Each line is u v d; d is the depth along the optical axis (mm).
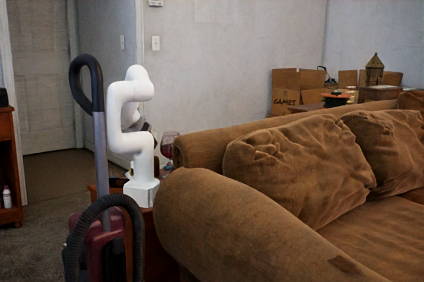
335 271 973
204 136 1496
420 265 1286
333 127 1652
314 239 1073
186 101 3601
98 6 3685
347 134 1664
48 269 2096
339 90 4065
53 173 3560
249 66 3993
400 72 3955
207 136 1502
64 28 4036
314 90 3994
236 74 3907
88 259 1073
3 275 2038
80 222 1004
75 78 1064
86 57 992
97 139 1018
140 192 1572
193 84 3610
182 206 1291
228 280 1130
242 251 1086
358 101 2661
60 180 3390
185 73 3532
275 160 1405
